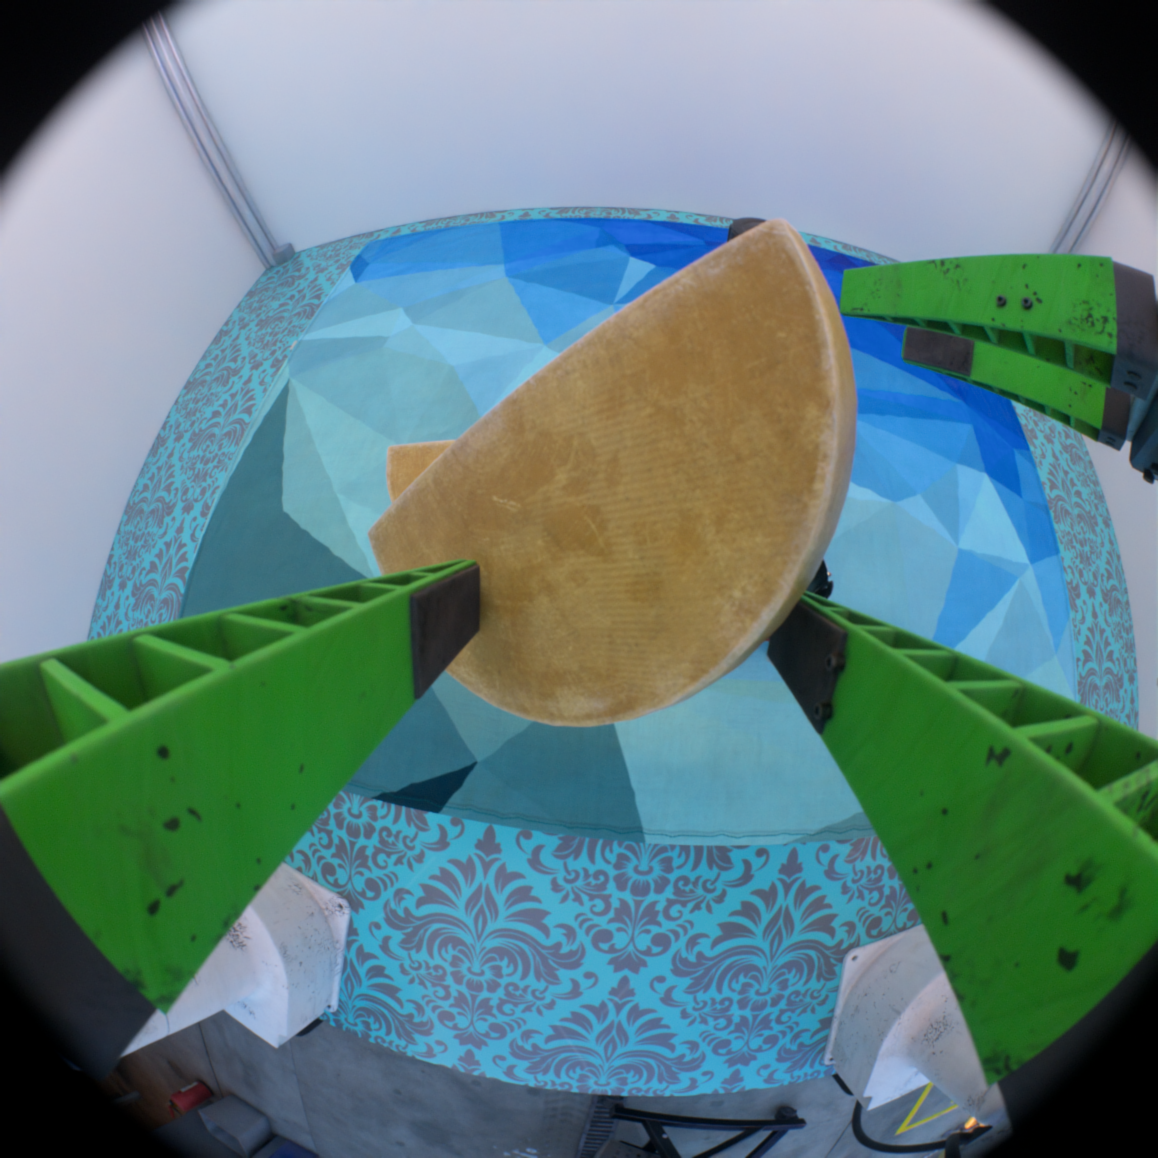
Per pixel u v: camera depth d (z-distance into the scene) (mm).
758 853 254
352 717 52
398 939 243
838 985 206
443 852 267
